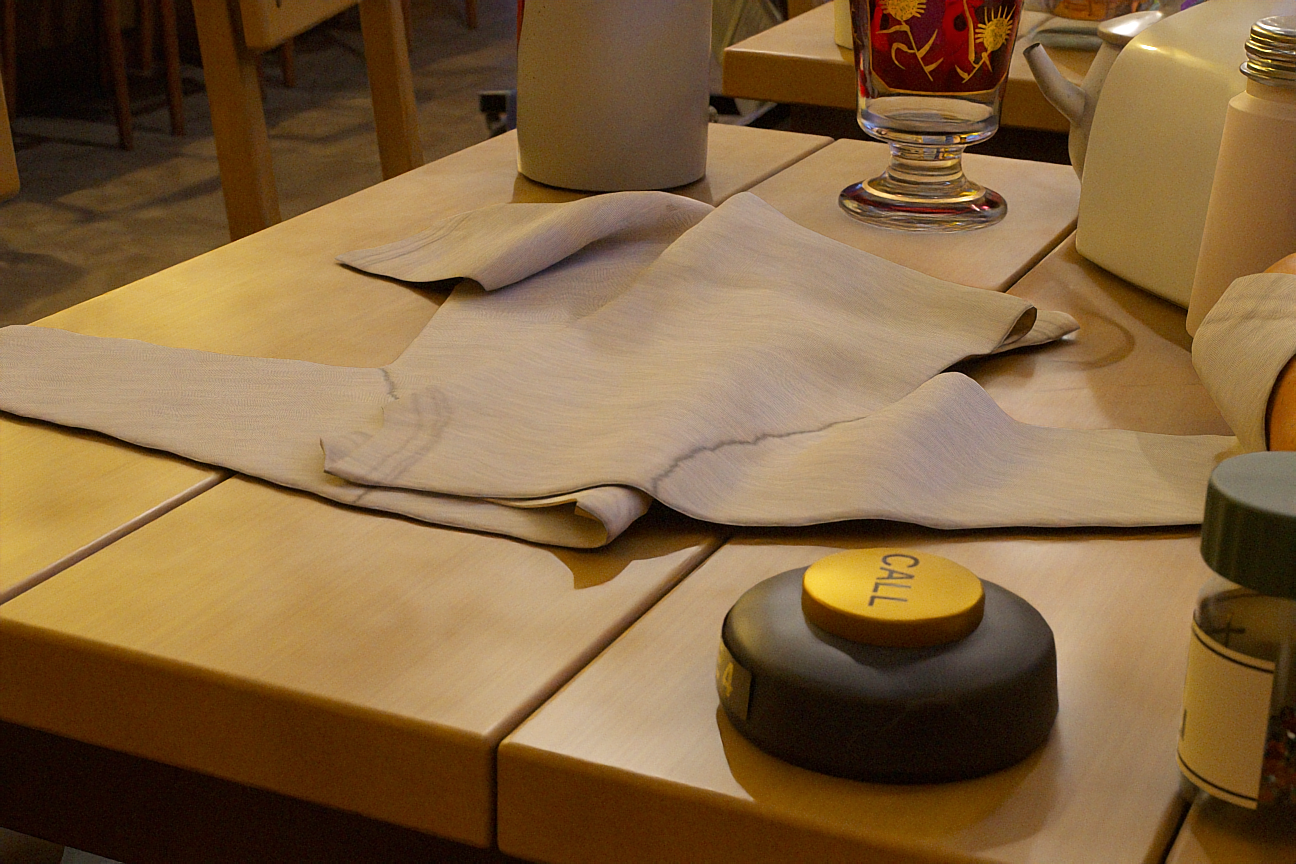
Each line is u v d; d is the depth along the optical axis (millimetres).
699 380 661
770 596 497
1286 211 706
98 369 697
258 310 769
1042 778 470
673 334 726
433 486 604
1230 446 651
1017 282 825
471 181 949
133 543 576
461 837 491
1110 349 749
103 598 544
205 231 3523
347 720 495
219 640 523
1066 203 937
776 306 733
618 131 920
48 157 3967
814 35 1300
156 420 654
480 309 766
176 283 797
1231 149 716
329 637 526
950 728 462
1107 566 577
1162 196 791
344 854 561
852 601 479
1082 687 511
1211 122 767
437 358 715
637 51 910
